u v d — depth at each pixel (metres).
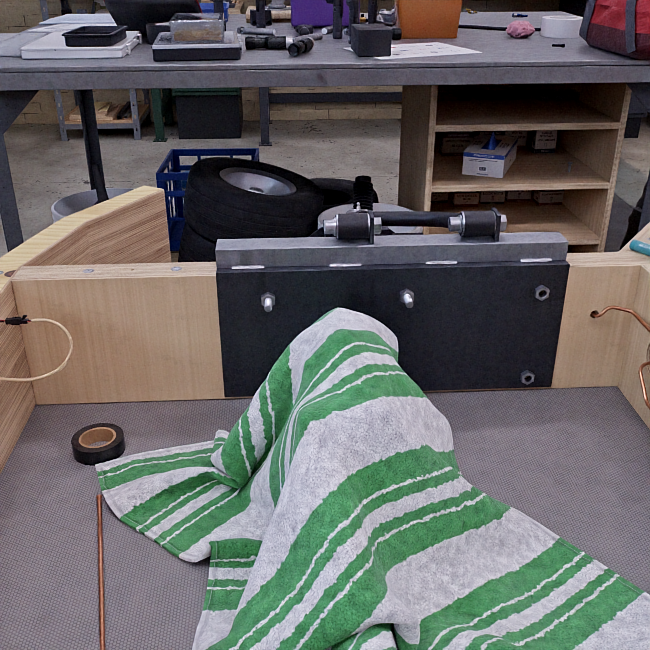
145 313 0.987
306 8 2.351
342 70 1.773
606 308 1.006
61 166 4.243
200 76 1.761
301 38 2.067
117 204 1.219
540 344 1.036
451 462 0.824
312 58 1.825
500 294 0.999
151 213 1.276
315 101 5.147
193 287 0.974
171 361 1.021
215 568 0.765
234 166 2.341
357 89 5.203
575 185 2.218
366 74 1.780
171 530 0.817
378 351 0.795
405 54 1.876
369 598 0.620
